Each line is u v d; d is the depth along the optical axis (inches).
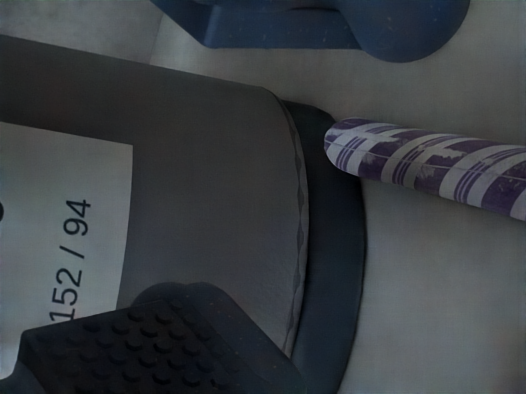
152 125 9.89
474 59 9.07
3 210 9.06
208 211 9.72
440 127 9.42
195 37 5.65
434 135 8.71
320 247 10.12
